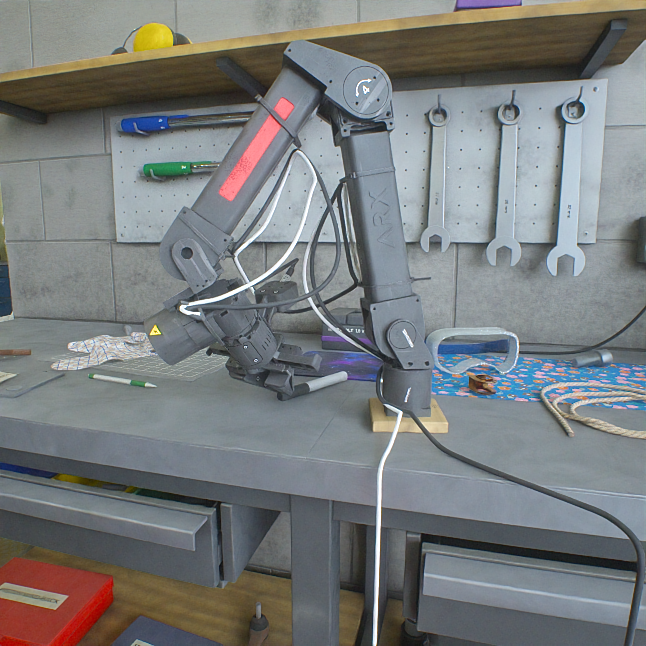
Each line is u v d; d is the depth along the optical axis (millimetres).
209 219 511
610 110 925
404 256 543
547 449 515
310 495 506
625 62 904
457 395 697
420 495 473
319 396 696
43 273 1365
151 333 524
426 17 764
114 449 567
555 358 918
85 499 597
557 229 951
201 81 1035
